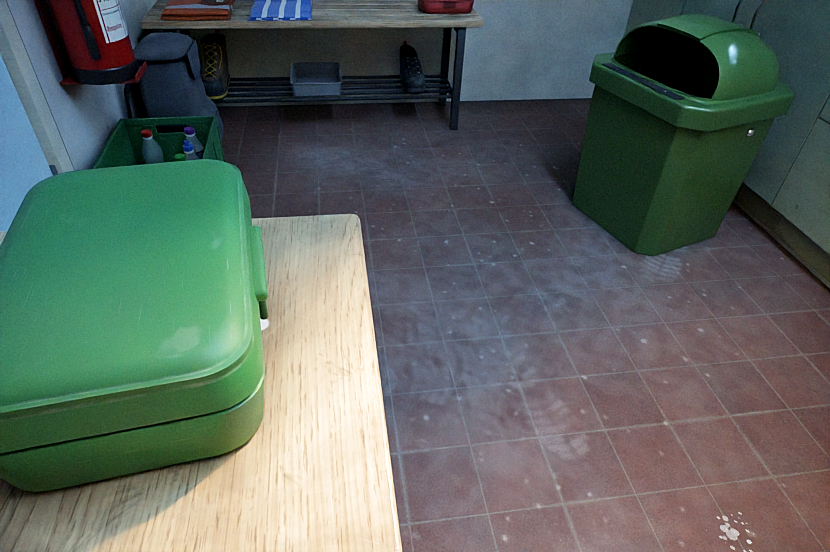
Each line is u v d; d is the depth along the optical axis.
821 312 1.543
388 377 1.305
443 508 1.060
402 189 1.977
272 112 2.452
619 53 1.672
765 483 1.126
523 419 1.226
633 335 1.444
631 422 1.231
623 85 1.542
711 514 1.070
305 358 0.342
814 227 1.592
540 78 2.621
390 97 2.264
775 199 1.726
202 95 1.994
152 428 0.250
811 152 1.586
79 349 0.243
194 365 0.242
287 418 0.307
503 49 2.506
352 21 2.031
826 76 1.522
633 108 1.558
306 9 2.101
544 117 2.519
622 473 1.132
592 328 1.459
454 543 1.009
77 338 0.248
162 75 1.784
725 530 1.044
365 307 0.380
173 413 0.248
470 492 1.087
